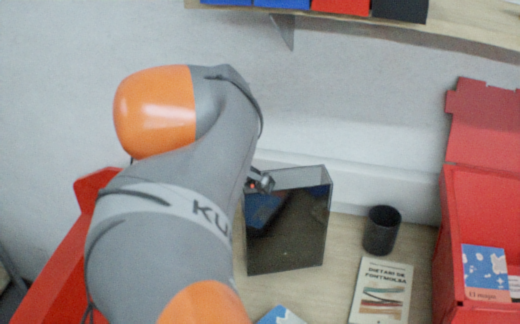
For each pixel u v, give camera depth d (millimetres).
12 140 1324
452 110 869
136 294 281
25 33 1041
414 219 1123
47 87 1142
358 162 1050
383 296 925
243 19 900
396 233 1002
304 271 1008
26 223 1616
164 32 960
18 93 1184
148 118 468
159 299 273
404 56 863
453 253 704
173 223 342
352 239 1085
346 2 551
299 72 948
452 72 854
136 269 299
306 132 1040
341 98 962
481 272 850
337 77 933
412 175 1011
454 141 884
